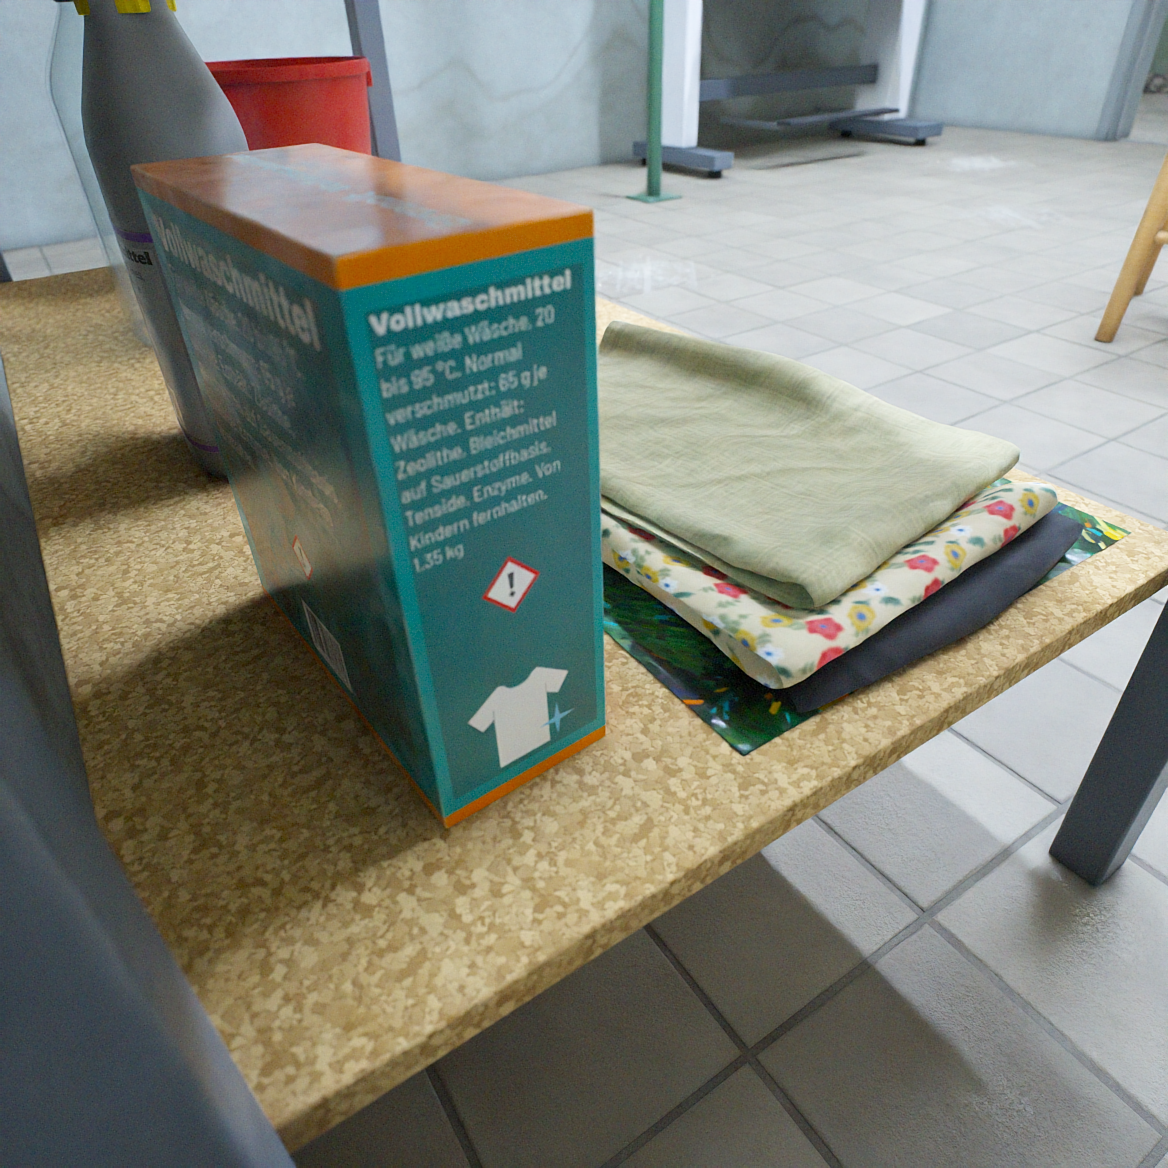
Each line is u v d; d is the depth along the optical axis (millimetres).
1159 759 467
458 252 201
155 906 277
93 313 836
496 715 287
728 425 506
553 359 233
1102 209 2138
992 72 3309
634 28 2780
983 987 485
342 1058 235
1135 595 412
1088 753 630
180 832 302
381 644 273
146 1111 134
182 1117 140
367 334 196
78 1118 126
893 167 2733
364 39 1036
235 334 275
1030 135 3228
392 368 204
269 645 389
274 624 402
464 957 259
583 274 226
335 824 303
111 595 427
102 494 518
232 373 299
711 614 361
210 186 264
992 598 381
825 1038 464
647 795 309
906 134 3052
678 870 282
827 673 345
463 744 283
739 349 554
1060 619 387
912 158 2864
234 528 478
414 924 269
